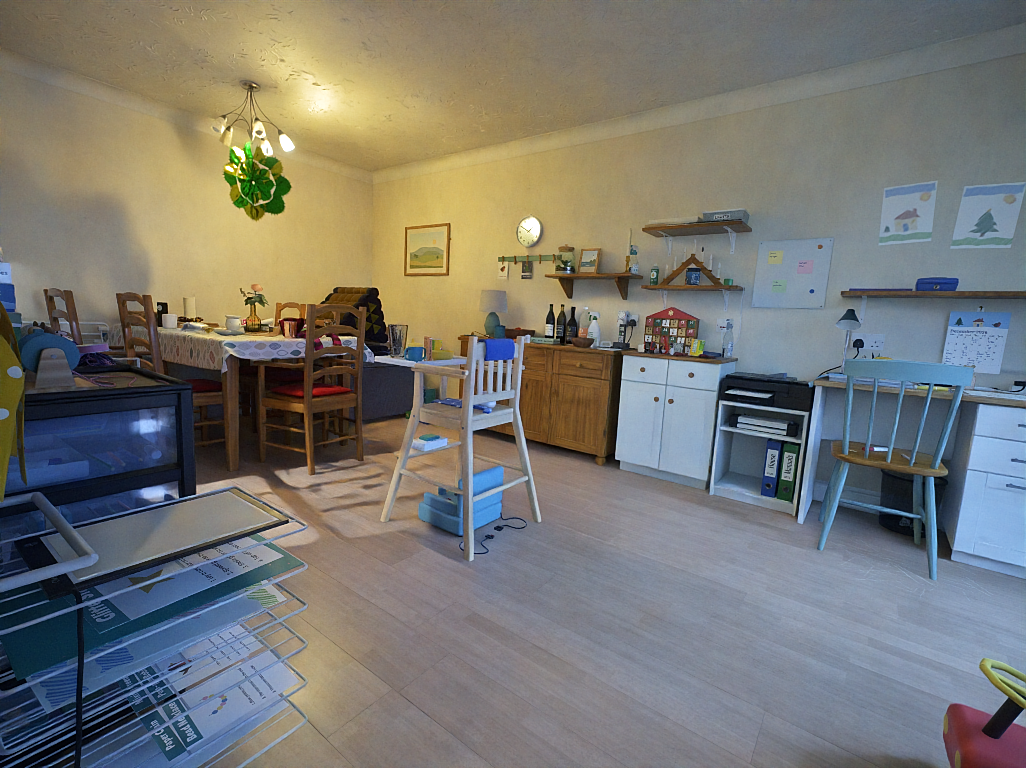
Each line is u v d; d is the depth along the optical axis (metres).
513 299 4.104
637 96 3.015
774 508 2.665
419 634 1.487
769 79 2.745
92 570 0.757
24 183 3.100
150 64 2.973
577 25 2.326
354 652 1.397
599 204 3.561
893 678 1.419
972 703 1.345
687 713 1.244
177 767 0.903
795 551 2.181
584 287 3.688
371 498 2.525
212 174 3.910
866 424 2.640
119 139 3.435
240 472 2.816
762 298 2.952
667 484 2.986
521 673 1.348
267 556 0.995
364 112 3.480
